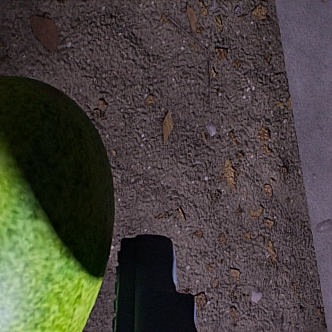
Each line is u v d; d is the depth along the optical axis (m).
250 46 1.571
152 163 1.472
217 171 1.545
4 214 0.171
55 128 0.178
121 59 1.429
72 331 0.192
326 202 1.689
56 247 0.177
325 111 1.676
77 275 0.184
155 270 0.179
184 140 1.504
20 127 0.174
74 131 0.182
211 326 1.555
